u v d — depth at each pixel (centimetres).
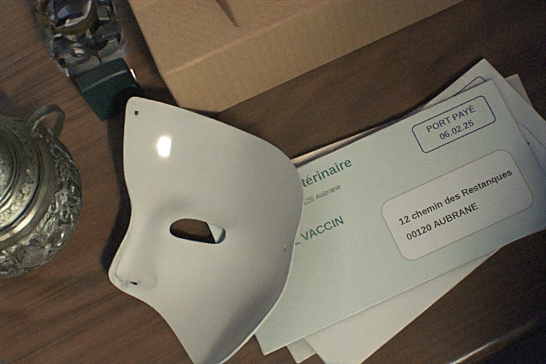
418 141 87.8
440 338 84.5
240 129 91.3
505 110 87.6
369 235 86.2
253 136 86.9
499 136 87.1
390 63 91.2
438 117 88.1
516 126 87.1
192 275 87.3
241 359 85.9
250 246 85.9
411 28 91.8
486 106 87.9
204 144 88.5
